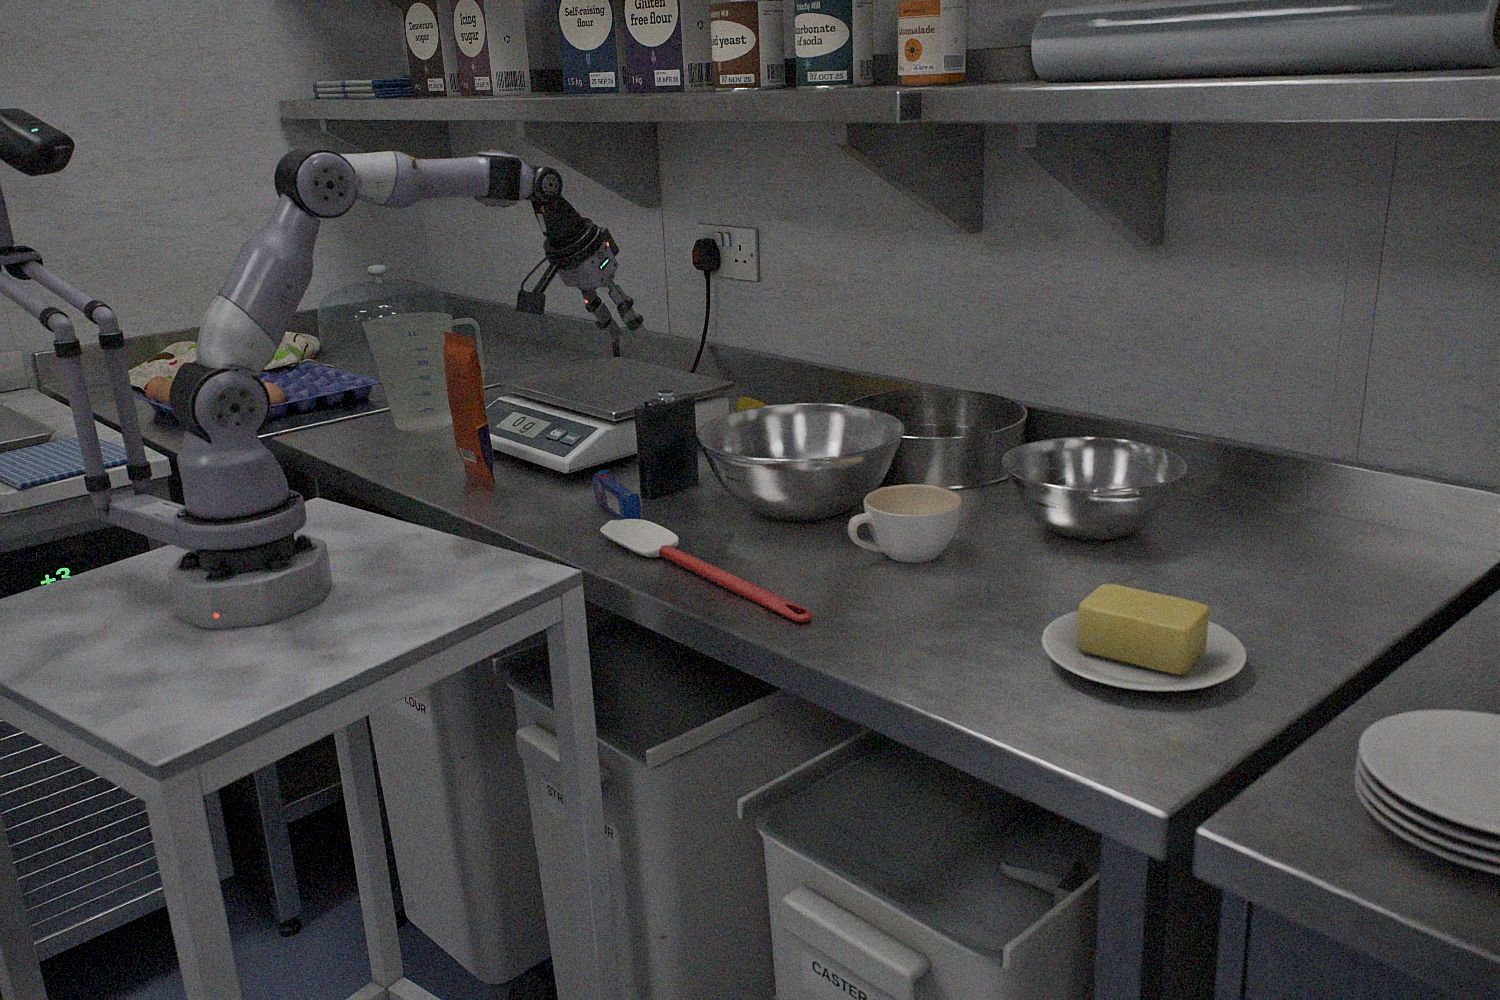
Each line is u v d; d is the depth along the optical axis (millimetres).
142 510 1308
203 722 1056
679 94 1715
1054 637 1149
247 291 1206
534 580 1318
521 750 1565
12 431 2063
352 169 1247
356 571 1364
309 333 2705
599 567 1399
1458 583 1265
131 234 2454
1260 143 1442
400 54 2740
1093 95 1247
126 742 1031
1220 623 1199
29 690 1128
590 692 1382
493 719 1811
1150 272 1579
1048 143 1357
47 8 2287
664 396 1598
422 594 1296
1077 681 1101
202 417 1196
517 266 2625
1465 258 1319
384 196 1275
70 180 2366
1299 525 1432
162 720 1063
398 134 2613
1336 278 1417
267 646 1193
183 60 2453
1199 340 1554
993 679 1111
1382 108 1061
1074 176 1402
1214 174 1489
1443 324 1349
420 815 1944
